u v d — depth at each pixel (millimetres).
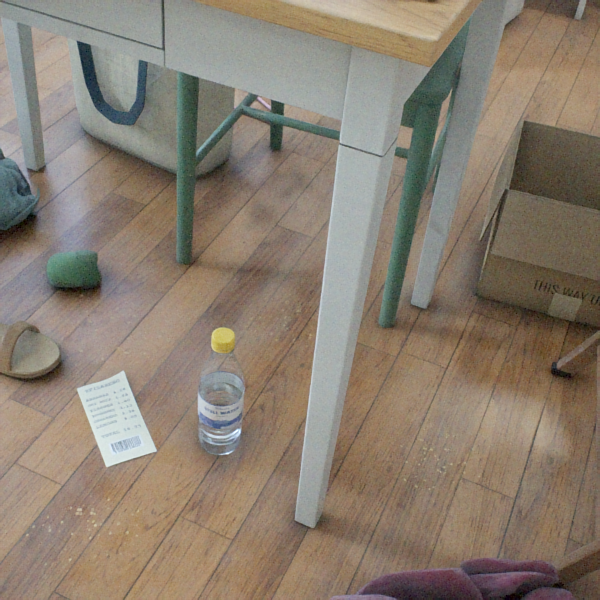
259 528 1177
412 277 1606
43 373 1338
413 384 1402
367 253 862
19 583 1087
